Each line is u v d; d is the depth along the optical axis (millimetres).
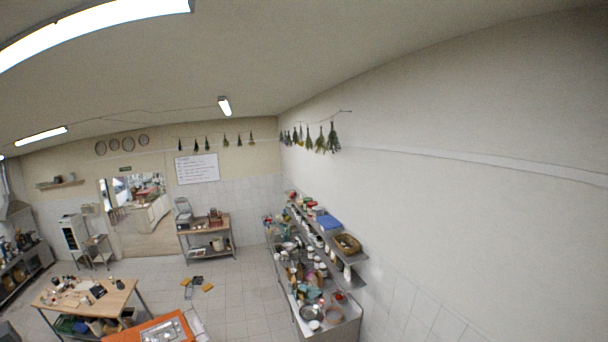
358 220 1685
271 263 4007
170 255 4011
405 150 1081
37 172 2108
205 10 474
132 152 3345
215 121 3985
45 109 633
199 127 3873
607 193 191
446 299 830
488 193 645
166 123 3371
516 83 466
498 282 567
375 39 800
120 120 1979
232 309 2675
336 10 571
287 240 3314
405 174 1120
